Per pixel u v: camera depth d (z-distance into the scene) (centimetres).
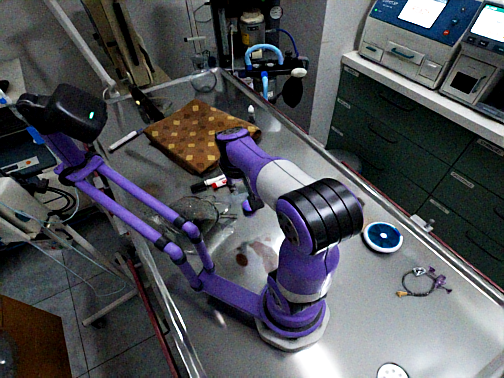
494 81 109.6
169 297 65.1
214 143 96.1
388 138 159.4
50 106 37.0
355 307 62.4
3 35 139.0
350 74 160.7
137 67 131.9
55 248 92.1
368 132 170.4
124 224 80.1
